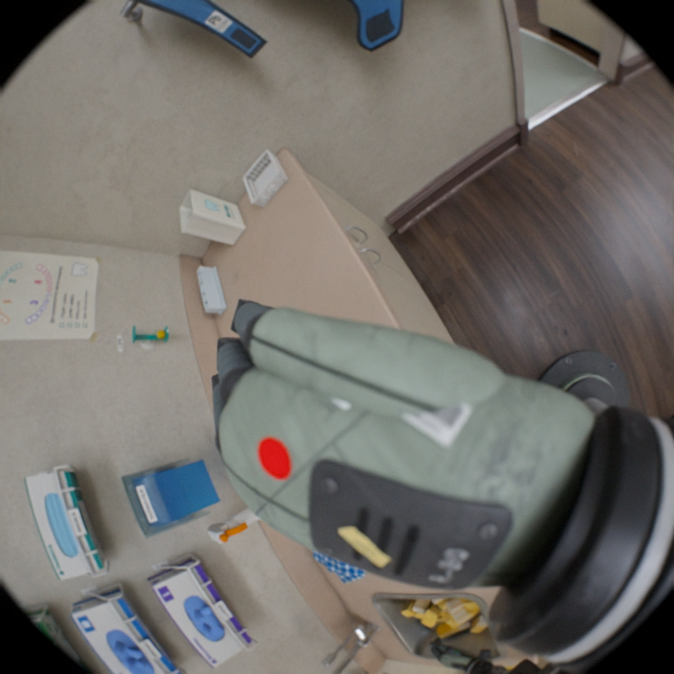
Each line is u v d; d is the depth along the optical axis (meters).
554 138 0.751
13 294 0.279
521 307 0.978
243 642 0.245
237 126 0.500
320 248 0.537
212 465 0.563
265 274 0.645
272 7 0.221
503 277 1.023
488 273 1.065
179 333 0.692
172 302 0.720
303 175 0.573
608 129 0.526
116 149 0.360
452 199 1.142
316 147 0.677
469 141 0.834
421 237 1.257
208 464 0.556
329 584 0.534
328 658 0.302
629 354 0.643
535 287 0.933
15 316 0.277
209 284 0.761
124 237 0.604
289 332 0.057
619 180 0.576
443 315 1.205
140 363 0.547
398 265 0.993
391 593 0.421
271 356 0.058
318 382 0.052
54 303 0.385
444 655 0.272
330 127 0.620
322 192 0.733
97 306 0.498
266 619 0.365
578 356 0.782
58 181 0.305
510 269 1.000
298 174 0.582
